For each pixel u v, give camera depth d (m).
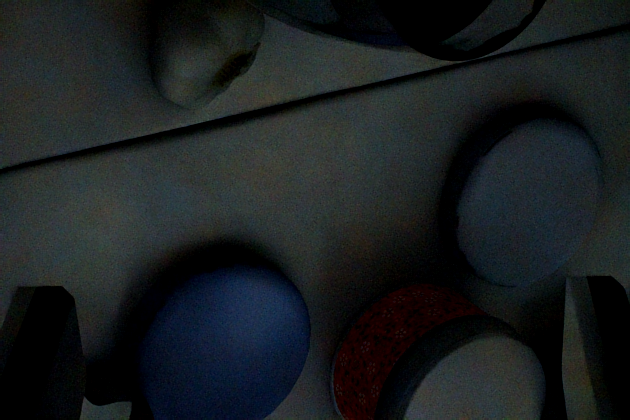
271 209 0.679
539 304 0.778
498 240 0.731
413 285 0.729
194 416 0.681
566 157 0.733
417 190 0.714
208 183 0.658
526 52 0.719
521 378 0.706
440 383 0.682
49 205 0.626
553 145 0.726
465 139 0.717
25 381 0.227
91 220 0.637
